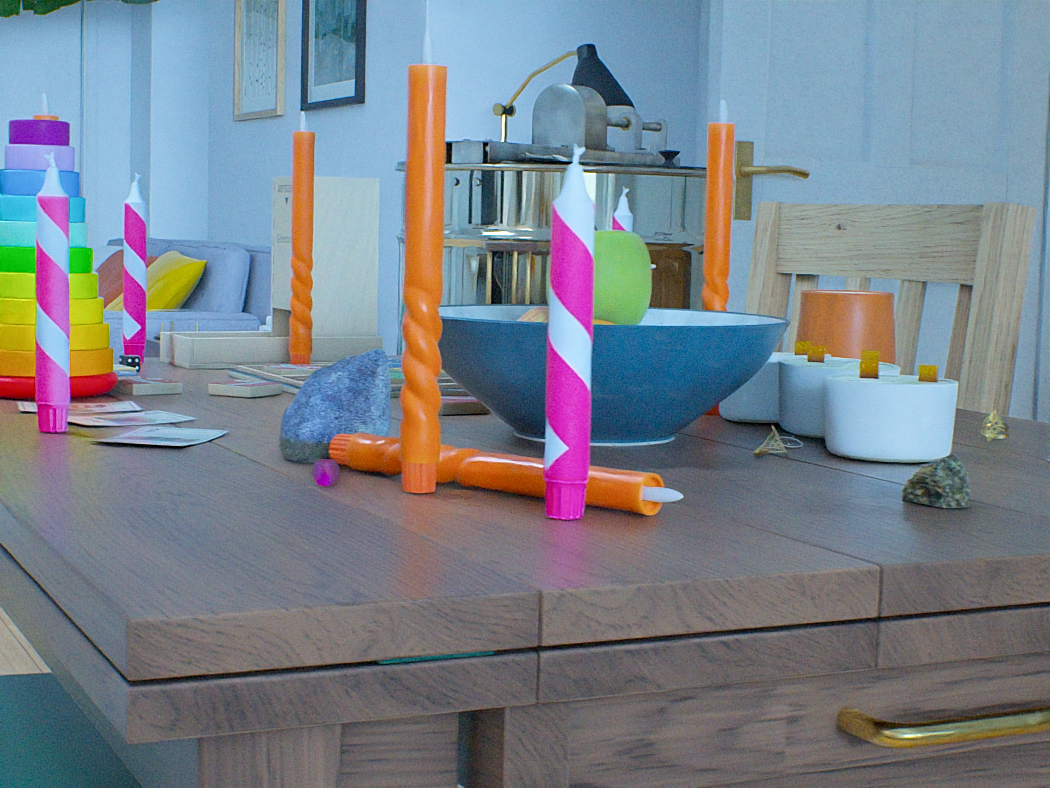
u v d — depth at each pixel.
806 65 3.478
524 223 2.619
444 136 0.964
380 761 0.778
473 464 0.989
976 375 1.658
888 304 1.495
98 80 7.745
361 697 0.702
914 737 0.822
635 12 4.971
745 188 3.410
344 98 5.228
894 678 0.866
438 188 0.963
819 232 1.915
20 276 1.408
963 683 0.885
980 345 1.656
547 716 0.773
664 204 2.652
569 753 0.780
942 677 0.879
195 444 1.166
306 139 1.715
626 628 0.750
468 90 4.781
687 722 0.818
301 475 1.039
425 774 0.788
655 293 2.659
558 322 0.895
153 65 7.467
